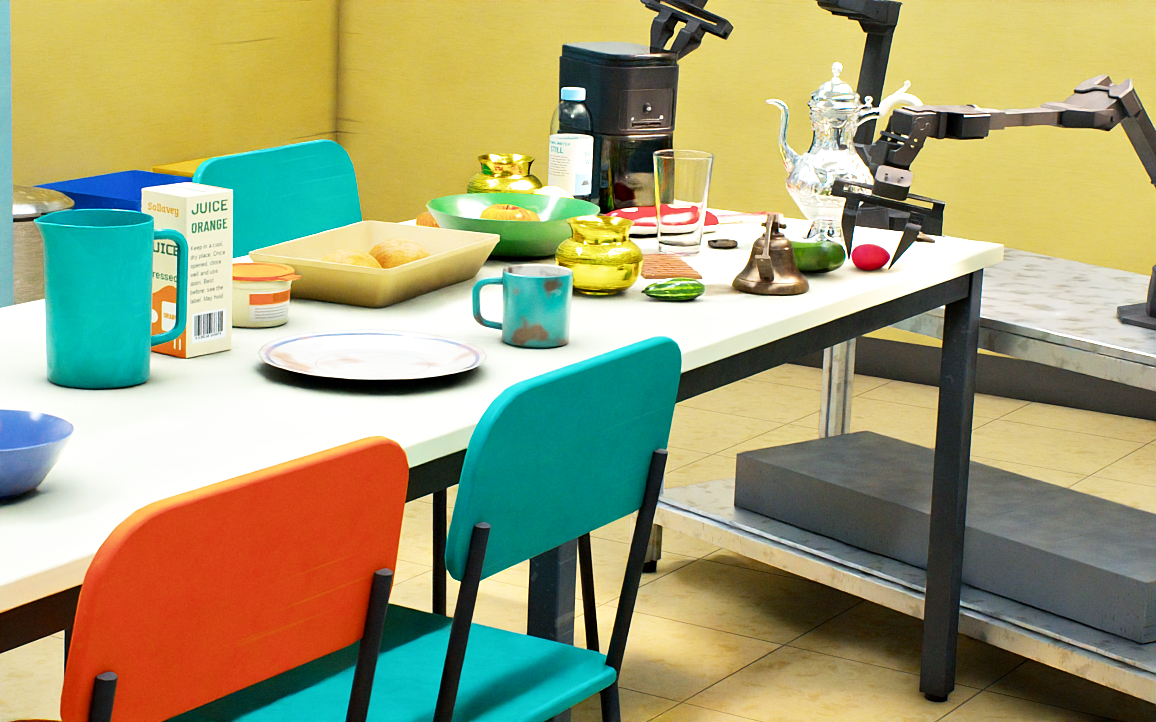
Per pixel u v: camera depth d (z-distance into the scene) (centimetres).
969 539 402.2
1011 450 543.0
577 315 321.9
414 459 258.6
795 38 603.8
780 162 611.1
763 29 607.9
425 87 662.3
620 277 331.7
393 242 339.0
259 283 307.6
